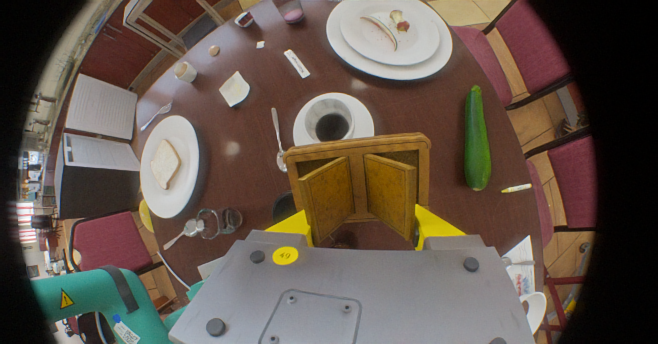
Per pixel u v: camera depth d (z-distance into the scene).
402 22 0.290
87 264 0.533
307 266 0.070
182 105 0.474
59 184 0.795
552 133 0.697
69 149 0.868
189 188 0.434
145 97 0.534
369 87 0.352
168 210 0.457
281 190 0.396
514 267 0.268
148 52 1.337
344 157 0.122
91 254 0.575
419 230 0.097
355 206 0.136
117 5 0.653
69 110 0.857
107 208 1.307
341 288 0.060
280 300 0.058
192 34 1.134
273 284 0.064
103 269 0.158
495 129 0.285
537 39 0.249
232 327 0.050
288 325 0.050
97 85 1.107
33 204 2.059
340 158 0.121
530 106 0.756
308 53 0.383
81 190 0.974
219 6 1.329
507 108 0.527
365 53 0.326
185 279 0.471
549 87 0.297
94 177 1.057
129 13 0.555
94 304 0.121
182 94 0.477
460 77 0.301
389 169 0.101
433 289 0.052
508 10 0.303
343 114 0.338
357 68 0.336
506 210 0.280
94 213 1.180
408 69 0.314
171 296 1.489
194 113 0.460
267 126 0.405
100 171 1.091
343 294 0.058
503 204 0.282
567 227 0.355
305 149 0.128
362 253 0.072
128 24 0.585
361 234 0.358
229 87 0.430
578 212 0.281
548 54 0.234
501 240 0.282
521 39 0.322
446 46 0.287
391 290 0.055
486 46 0.478
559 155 0.332
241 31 0.430
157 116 0.506
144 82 1.646
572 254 0.603
